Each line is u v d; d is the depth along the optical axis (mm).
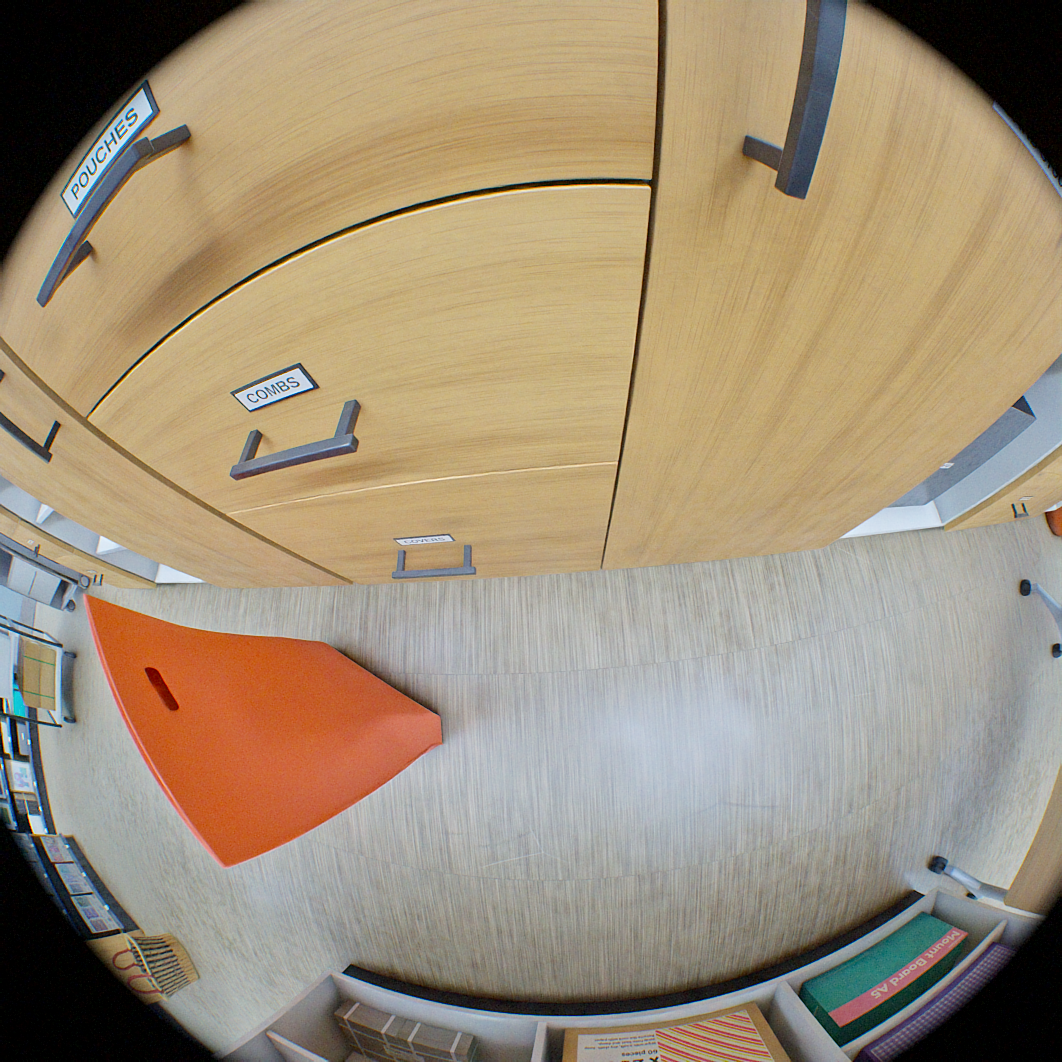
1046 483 309
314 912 451
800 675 626
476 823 570
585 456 304
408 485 328
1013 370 124
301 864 510
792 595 690
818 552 718
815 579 696
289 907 446
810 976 241
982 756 422
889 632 626
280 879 482
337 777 302
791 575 706
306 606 759
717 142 76
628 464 319
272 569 553
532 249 133
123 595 825
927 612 625
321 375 186
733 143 75
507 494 360
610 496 377
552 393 230
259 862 495
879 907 334
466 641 710
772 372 206
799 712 597
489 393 225
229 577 598
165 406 161
